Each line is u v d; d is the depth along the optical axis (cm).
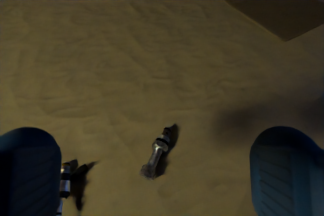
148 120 29.7
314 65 39.2
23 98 31.3
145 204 22.6
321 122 30.6
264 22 48.0
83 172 24.5
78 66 36.5
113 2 52.5
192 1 54.5
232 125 29.7
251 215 22.3
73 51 39.1
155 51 40.2
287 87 35.1
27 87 32.8
